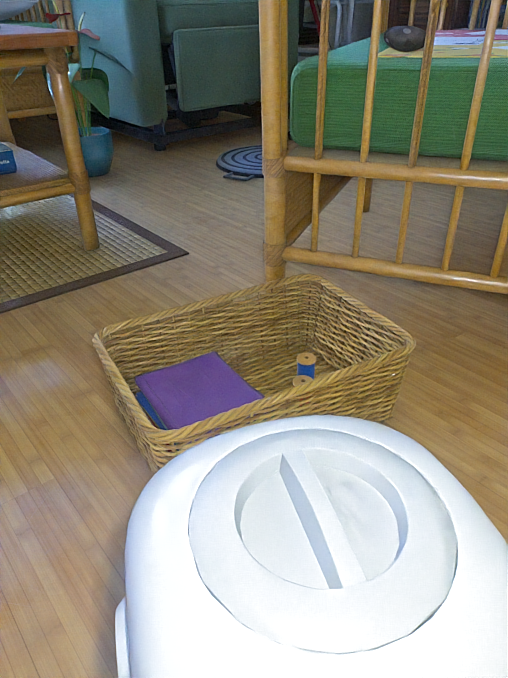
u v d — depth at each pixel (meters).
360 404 0.674
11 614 0.519
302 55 3.625
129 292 1.078
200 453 0.269
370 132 0.749
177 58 1.899
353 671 0.180
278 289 0.879
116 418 0.754
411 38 0.727
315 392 0.615
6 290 1.085
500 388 0.794
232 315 0.803
